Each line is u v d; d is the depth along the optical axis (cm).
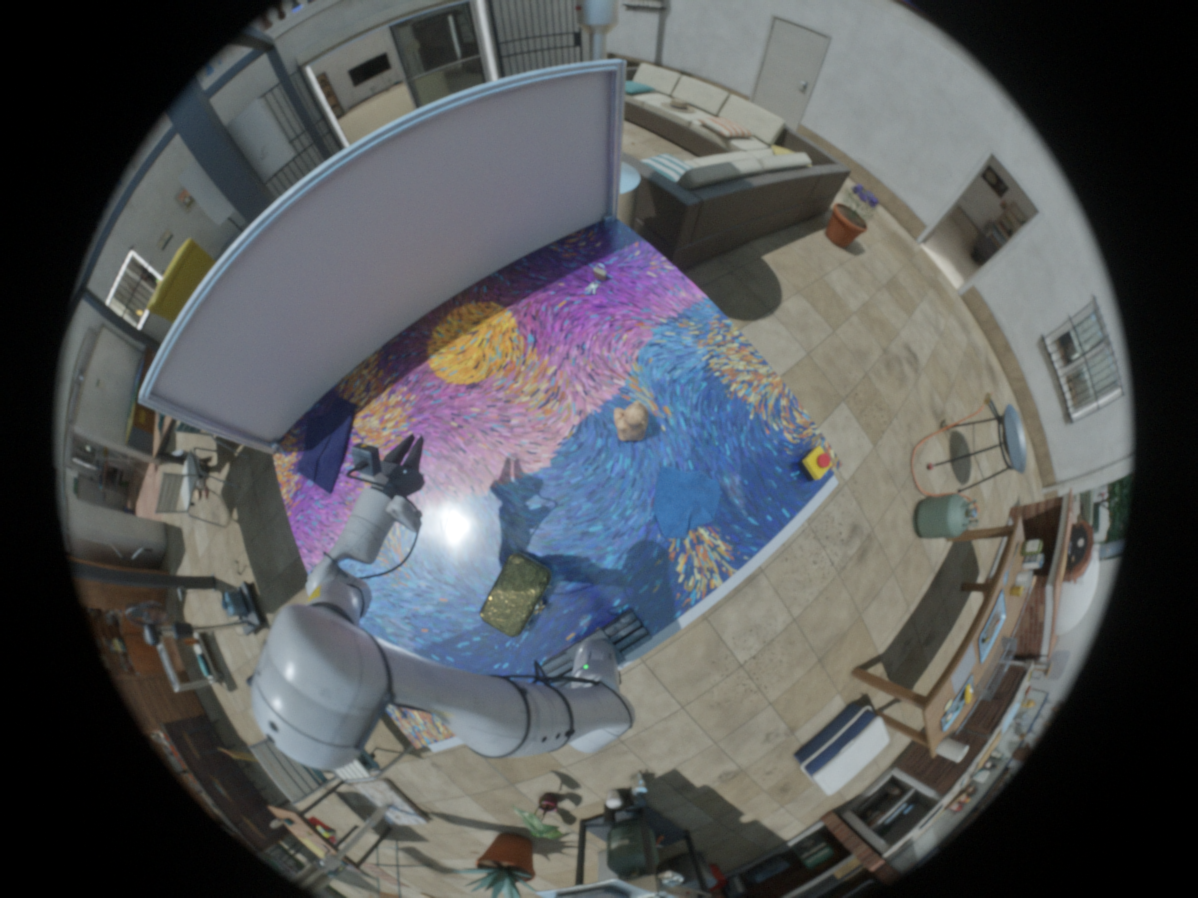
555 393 87.4
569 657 66.5
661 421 85.1
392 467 49.4
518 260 100.4
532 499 80.4
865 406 178.9
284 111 118.7
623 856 71.7
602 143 73.1
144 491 161.3
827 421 176.4
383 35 195.9
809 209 207.3
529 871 67.6
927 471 165.5
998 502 152.5
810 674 136.1
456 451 83.7
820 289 204.1
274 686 8.5
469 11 135.3
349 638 14.3
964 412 177.4
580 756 127.9
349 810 90.3
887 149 181.5
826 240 221.4
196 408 47.1
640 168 148.1
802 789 105.8
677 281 97.1
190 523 156.6
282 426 83.0
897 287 211.1
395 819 92.6
